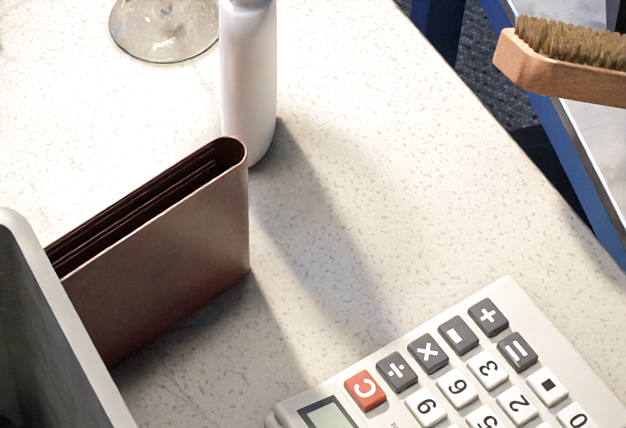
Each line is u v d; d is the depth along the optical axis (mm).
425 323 647
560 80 656
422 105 743
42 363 547
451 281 676
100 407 466
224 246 634
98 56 759
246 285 671
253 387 638
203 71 754
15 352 571
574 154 906
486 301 649
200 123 731
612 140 884
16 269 523
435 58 764
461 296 671
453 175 715
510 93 1726
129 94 742
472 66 1752
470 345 635
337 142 726
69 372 497
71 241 573
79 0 785
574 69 655
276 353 649
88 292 575
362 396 617
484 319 643
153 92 744
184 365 644
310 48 766
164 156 717
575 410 615
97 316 595
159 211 600
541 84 655
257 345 651
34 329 535
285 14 781
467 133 732
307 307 665
